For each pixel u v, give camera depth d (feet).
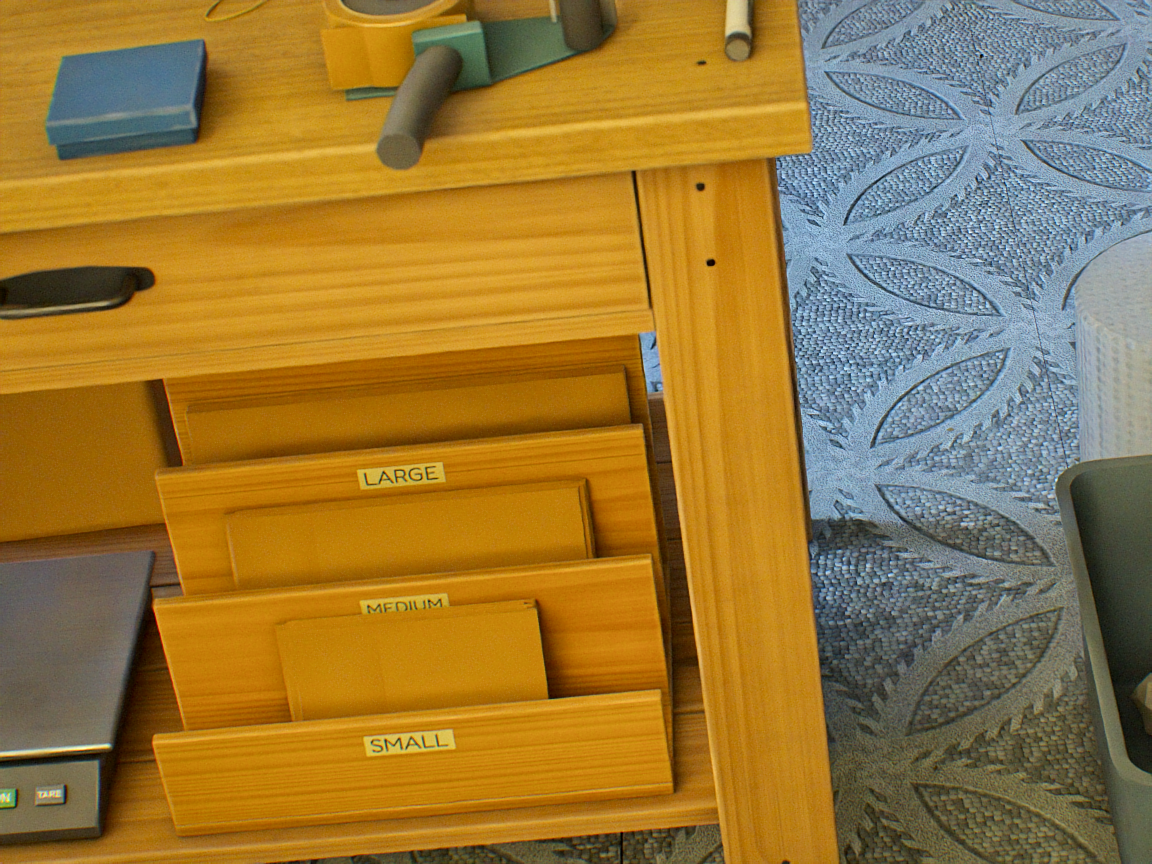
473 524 7.731
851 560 9.365
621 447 7.688
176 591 8.436
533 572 7.503
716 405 6.633
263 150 6.124
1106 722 7.373
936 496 9.621
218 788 7.433
